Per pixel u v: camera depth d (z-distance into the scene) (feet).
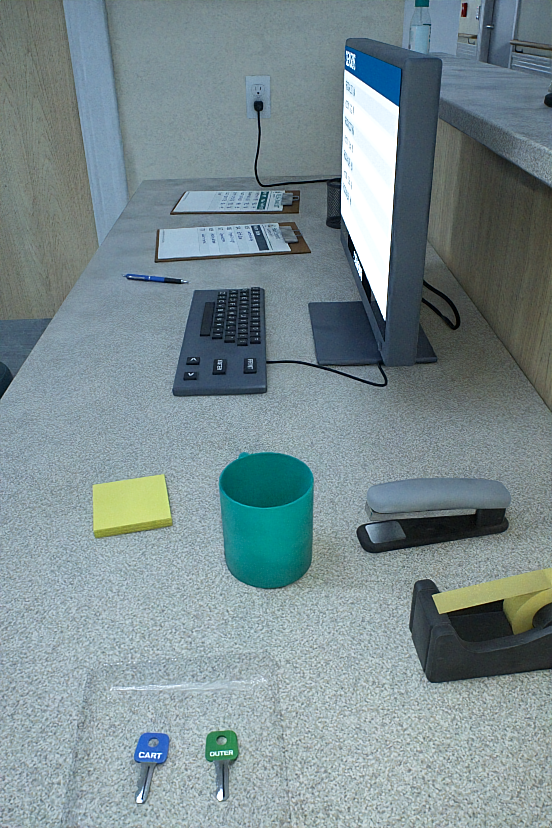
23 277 7.434
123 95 6.289
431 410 2.807
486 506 2.081
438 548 2.100
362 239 3.089
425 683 1.682
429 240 4.791
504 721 1.586
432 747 1.534
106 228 6.895
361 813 1.409
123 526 2.169
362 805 1.424
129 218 5.435
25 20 6.151
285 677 1.706
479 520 2.123
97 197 6.733
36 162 6.811
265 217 5.377
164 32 6.027
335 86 6.302
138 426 2.740
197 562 2.067
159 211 5.601
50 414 2.833
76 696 1.666
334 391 2.957
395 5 5.965
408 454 2.538
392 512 2.021
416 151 2.220
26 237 7.205
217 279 4.182
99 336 3.494
